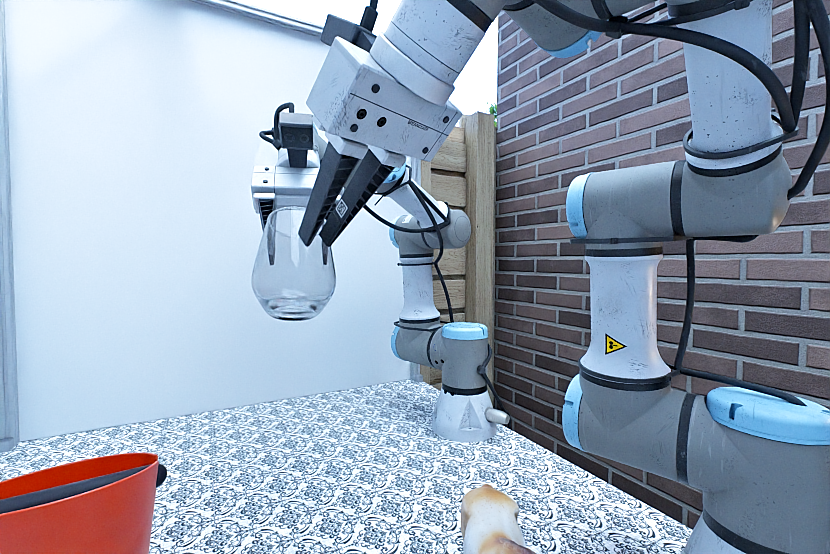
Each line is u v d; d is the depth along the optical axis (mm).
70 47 725
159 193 799
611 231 393
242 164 871
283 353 927
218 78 842
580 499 543
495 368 1743
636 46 1163
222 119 849
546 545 455
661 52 1101
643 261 387
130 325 783
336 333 988
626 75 1191
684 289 1057
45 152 713
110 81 755
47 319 722
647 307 398
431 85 278
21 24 692
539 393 1518
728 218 334
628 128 1188
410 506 527
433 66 272
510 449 687
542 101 1483
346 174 337
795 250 859
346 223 386
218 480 587
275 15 879
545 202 1477
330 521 496
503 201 1681
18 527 291
